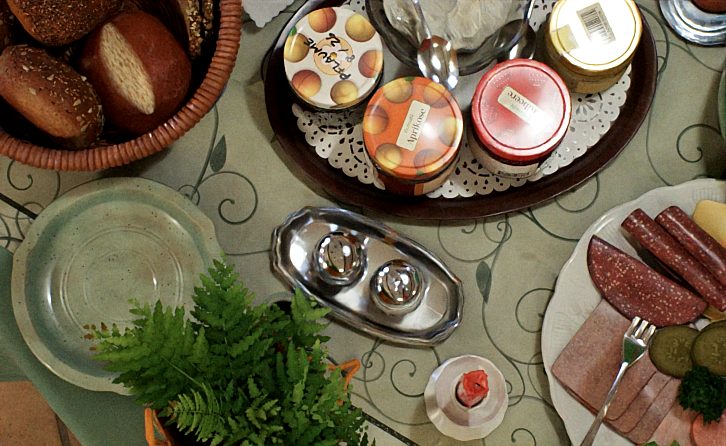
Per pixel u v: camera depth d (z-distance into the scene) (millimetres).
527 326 1413
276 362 1370
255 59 1449
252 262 1423
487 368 1341
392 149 1342
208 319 1267
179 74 1394
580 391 1376
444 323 1409
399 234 1415
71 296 1411
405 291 1367
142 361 1222
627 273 1389
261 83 1445
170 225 1417
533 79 1350
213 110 1442
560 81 1349
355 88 1349
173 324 1214
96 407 1407
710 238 1389
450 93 1348
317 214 1421
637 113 1425
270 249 1424
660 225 1396
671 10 1451
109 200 1415
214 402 1201
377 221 1417
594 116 1435
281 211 1429
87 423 1405
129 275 1414
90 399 1408
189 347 1264
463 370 1343
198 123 1441
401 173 1339
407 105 1347
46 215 1403
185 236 1414
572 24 1371
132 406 1406
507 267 1420
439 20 1397
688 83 1443
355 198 1415
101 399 1408
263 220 1428
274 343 1335
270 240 1425
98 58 1390
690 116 1439
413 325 1412
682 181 1430
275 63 1433
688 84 1443
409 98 1348
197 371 1276
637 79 1436
